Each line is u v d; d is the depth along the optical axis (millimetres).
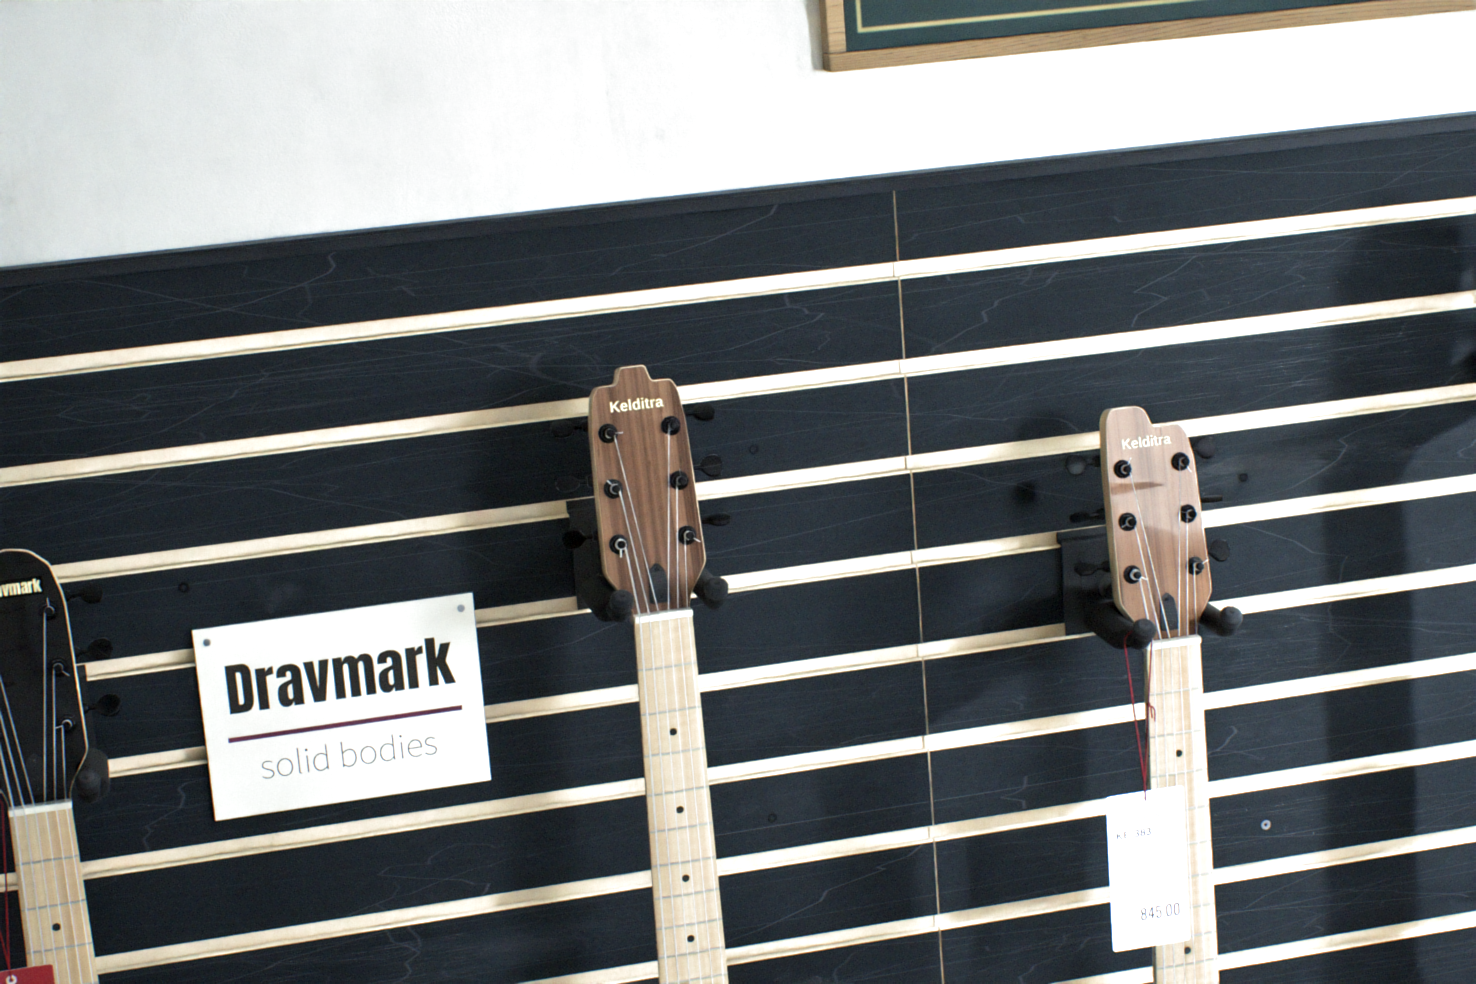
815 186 2146
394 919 2206
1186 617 2161
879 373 2206
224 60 2045
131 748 2115
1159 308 2235
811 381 2194
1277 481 2290
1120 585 2149
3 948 2123
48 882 1988
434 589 2144
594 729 2197
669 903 2100
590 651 2183
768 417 2178
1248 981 2379
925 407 2206
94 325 2044
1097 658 2285
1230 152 2219
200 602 2104
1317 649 2330
